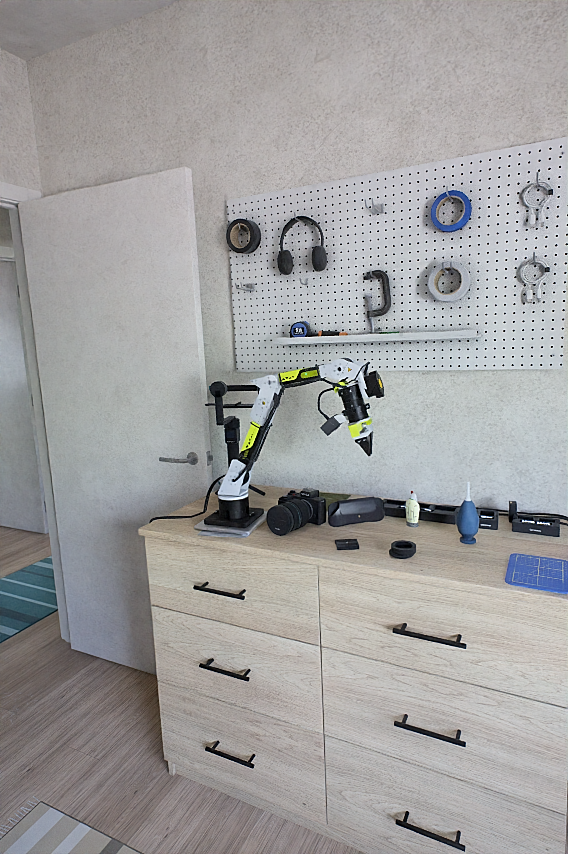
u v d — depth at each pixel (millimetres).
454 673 1278
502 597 1185
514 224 1533
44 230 2201
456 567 1295
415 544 1375
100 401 2221
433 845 1383
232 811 1674
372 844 1469
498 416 1661
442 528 1549
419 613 1293
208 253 2035
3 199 2206
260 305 1945
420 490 1813
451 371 1702
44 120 2291
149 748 1943
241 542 1509
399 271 1700
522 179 1506
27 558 3714
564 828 1222
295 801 1567
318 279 1827
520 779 1249
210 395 2141
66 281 2194
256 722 1585
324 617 1418
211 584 1576
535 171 1489
